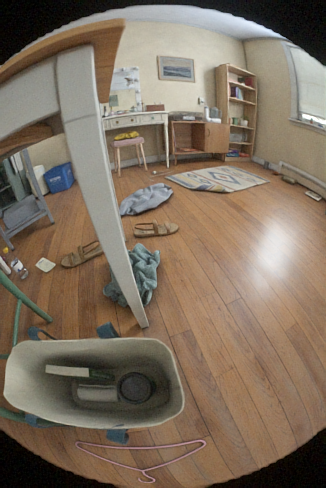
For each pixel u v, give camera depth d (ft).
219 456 0.526
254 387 1.110
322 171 4.094
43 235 3.394
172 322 1.824
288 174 5.837
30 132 0.907
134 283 1.161
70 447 0.529
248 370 1.275
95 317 1.893
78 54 0.231
